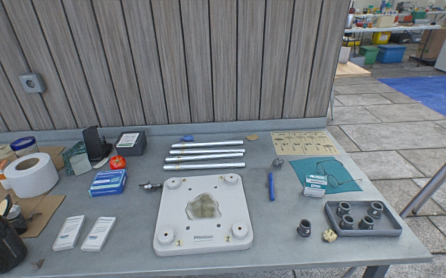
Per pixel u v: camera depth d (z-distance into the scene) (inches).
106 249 28.87
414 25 171.89
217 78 46.11
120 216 33.07
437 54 187.10
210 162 42.65
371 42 254.58
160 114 49.49
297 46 43.62
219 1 39.70
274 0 39.87
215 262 27.00
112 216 33.12
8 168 36.26
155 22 40.97
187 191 35.16
